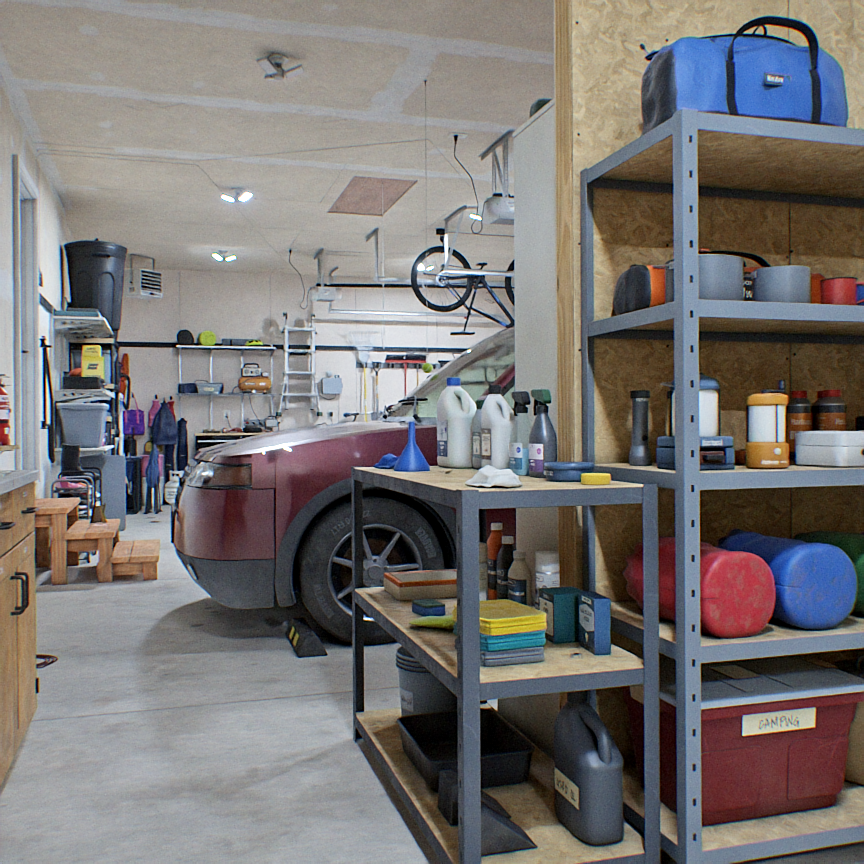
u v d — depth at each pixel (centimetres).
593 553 242.7
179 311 1215.3
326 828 229.8
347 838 224.2
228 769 269.8
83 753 283.9
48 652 411.8
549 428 230.3
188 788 255.9
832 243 265.5
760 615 203.7
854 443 213.0
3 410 452.7
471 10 460.5
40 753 284.1
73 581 601.2
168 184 787.1
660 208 249.0
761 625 204.2
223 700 337.8
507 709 292.4
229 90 567.9
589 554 242.3
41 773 267.7
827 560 208.6
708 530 253.6
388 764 249.6
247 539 404.6
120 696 343.7
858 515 268.3
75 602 529.0
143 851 218.1
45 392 679.7
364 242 1042.2
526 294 274.4
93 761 277.0
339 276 1277.9
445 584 277.4
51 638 439.1
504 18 469.8
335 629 414.0
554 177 254.0
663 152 220.1
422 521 426.1
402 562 439.4
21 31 481.4
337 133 652.9
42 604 523.7
